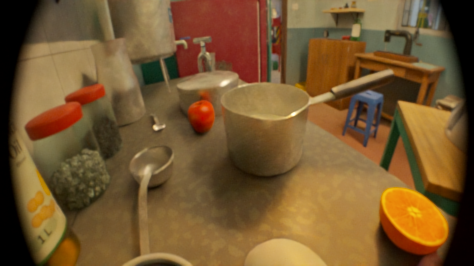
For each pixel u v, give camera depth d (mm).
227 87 454
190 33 916
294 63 3211
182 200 241
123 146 377
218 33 973
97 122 494
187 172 291
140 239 177
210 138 377
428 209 150
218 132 396
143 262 108
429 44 1502
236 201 234
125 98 447
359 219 191
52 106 293
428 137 288
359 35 2179
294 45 3072
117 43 407
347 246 168
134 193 256
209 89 432
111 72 413
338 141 330
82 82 431
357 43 2149
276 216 210
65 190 212
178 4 840
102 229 203
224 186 259
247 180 266
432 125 324
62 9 350
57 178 203
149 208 232
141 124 470
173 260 109
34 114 240
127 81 445
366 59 1904
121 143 374
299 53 3174
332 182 246
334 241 175
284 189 245
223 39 996
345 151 302
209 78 492
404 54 1579
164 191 257
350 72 2287
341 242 173
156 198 246
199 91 432
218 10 926
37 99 251
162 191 257
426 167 225
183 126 436
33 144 230
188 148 351
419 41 1592
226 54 1035
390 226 150
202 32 938
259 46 1109
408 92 1833
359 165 268
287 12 2787
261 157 245
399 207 160
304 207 216
